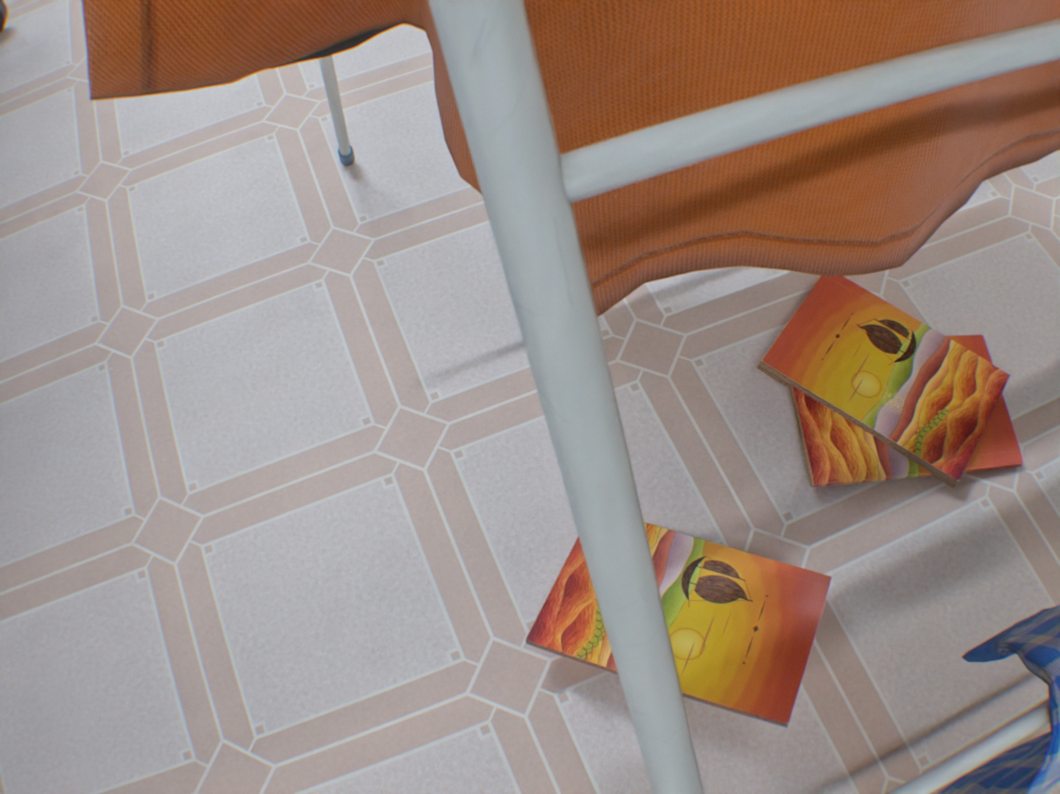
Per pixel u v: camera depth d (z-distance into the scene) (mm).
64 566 728
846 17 198
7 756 646
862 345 795
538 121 110
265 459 777
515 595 716
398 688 681
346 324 843
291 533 743
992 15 209
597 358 129
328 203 917
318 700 676
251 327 844
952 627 694
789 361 782
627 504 144
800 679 628
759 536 737
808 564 724
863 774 641
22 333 848
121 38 194
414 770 650
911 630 694
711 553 707
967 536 731
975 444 752
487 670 687
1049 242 882
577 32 186
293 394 808
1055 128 291
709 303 848
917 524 738
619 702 674
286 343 834
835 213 254
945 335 828
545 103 111
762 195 253
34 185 949
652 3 187
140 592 718
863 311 813
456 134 251
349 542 739
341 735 663
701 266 280
